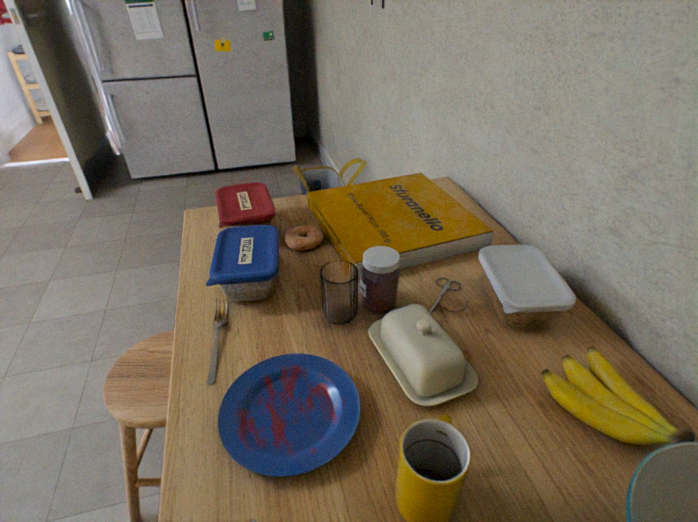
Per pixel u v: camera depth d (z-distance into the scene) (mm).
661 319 672
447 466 518
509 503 521
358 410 605
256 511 515
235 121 2850
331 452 555
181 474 552
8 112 3521
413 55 1397
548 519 506
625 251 717
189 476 550
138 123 2703
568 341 735
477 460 565
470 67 1083
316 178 2301
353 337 745
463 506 519
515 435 594
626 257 717
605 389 615
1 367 1639
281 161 3092
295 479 546
